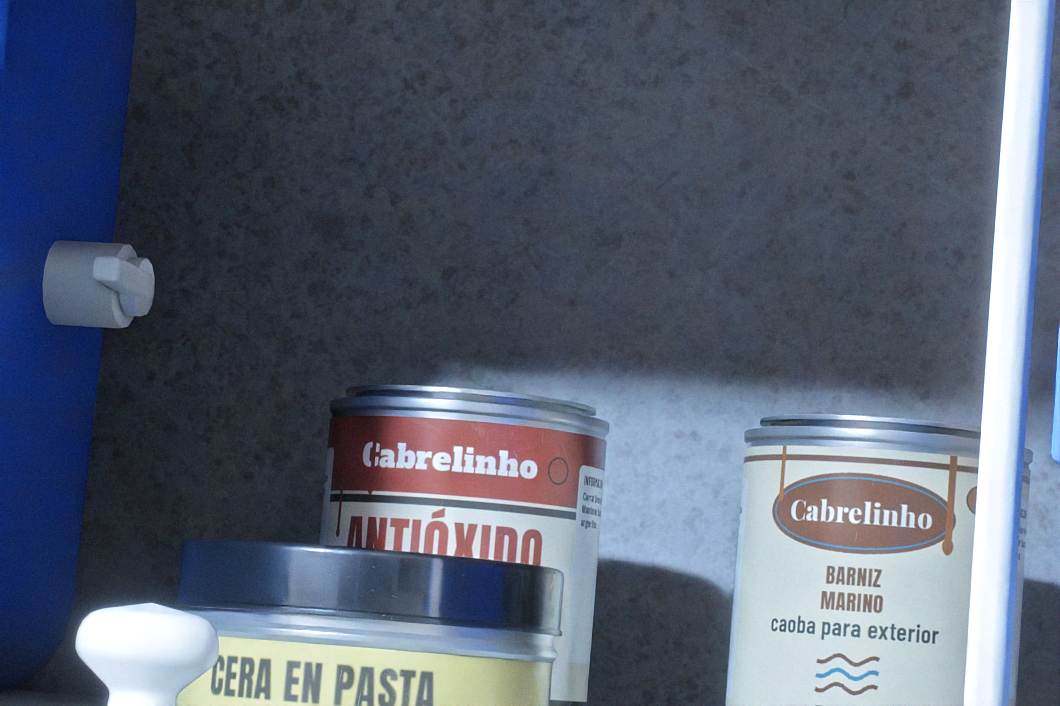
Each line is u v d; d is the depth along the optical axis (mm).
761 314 1099
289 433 1129
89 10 960
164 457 1138
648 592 1096
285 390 1131
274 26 1148
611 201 1114
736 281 1102
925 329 1086
